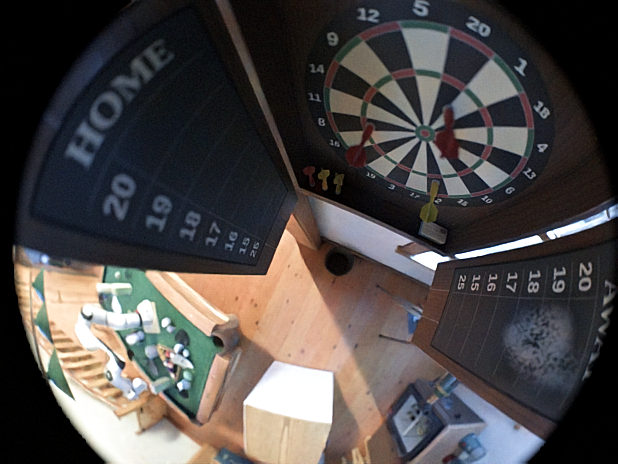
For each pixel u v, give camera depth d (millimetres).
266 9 83
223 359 915
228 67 117
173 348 990
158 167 109
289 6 86
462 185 255
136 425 772
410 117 197
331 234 1449
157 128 90
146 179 102
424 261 868
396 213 477
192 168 148
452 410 792
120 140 63
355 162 241
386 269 1717
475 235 316
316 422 815
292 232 1288
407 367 1500
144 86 56
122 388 352
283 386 1206
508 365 111
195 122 124
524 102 60
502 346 140
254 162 250
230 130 173
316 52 151
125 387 372
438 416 776
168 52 52
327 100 235
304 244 1754
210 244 222
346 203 494
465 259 327
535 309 106
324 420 842
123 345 977
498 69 55
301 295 1743
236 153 203
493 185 203
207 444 1356
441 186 295
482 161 182
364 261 1751
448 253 416
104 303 1135
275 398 1022
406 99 172
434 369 1452
